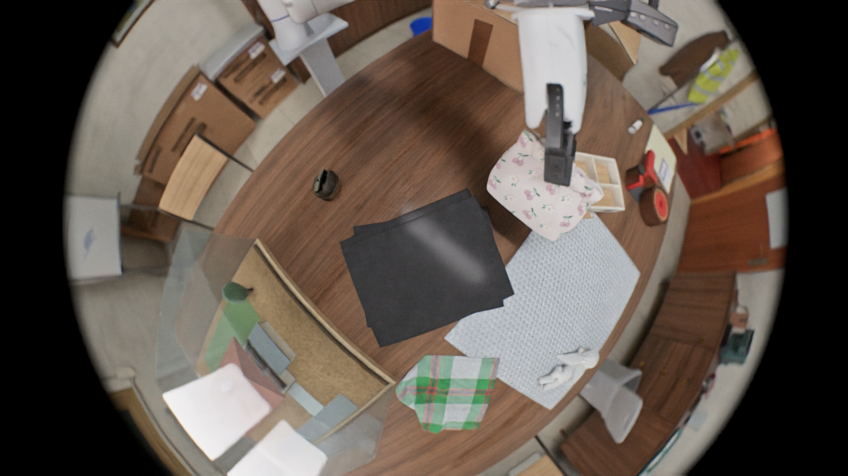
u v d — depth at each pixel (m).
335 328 0.337
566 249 0.362
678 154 1.249
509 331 0.339
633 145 0.409
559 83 0.119
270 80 1.072
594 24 0.082
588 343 0.327
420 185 0.387
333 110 0.418
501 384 0.322
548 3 0.096
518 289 0.352
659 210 0.324
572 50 0.092
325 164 0.396
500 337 0.340
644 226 0.370
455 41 0.409
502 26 0.293
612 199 0.374
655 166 0.399
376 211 0.379
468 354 0.333
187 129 0.725
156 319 0.584
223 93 0.854
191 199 0.474
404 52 0.449
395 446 0.294
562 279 0.355
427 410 0.305
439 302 0.299
